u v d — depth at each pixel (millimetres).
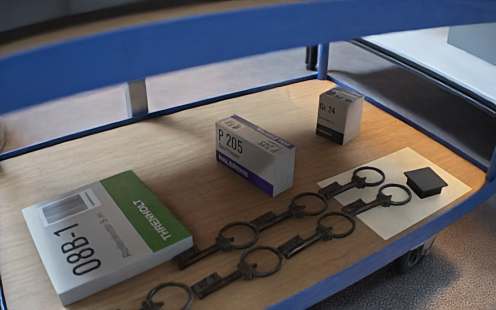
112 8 332
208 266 582
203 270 576
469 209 713
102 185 689
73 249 563
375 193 721
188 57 300
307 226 653
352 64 1801
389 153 829
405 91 1580
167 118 940
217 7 358
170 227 609
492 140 1283
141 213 633
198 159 805
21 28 298
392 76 1703
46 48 244
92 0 313
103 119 1366
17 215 655
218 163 795
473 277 802
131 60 278
